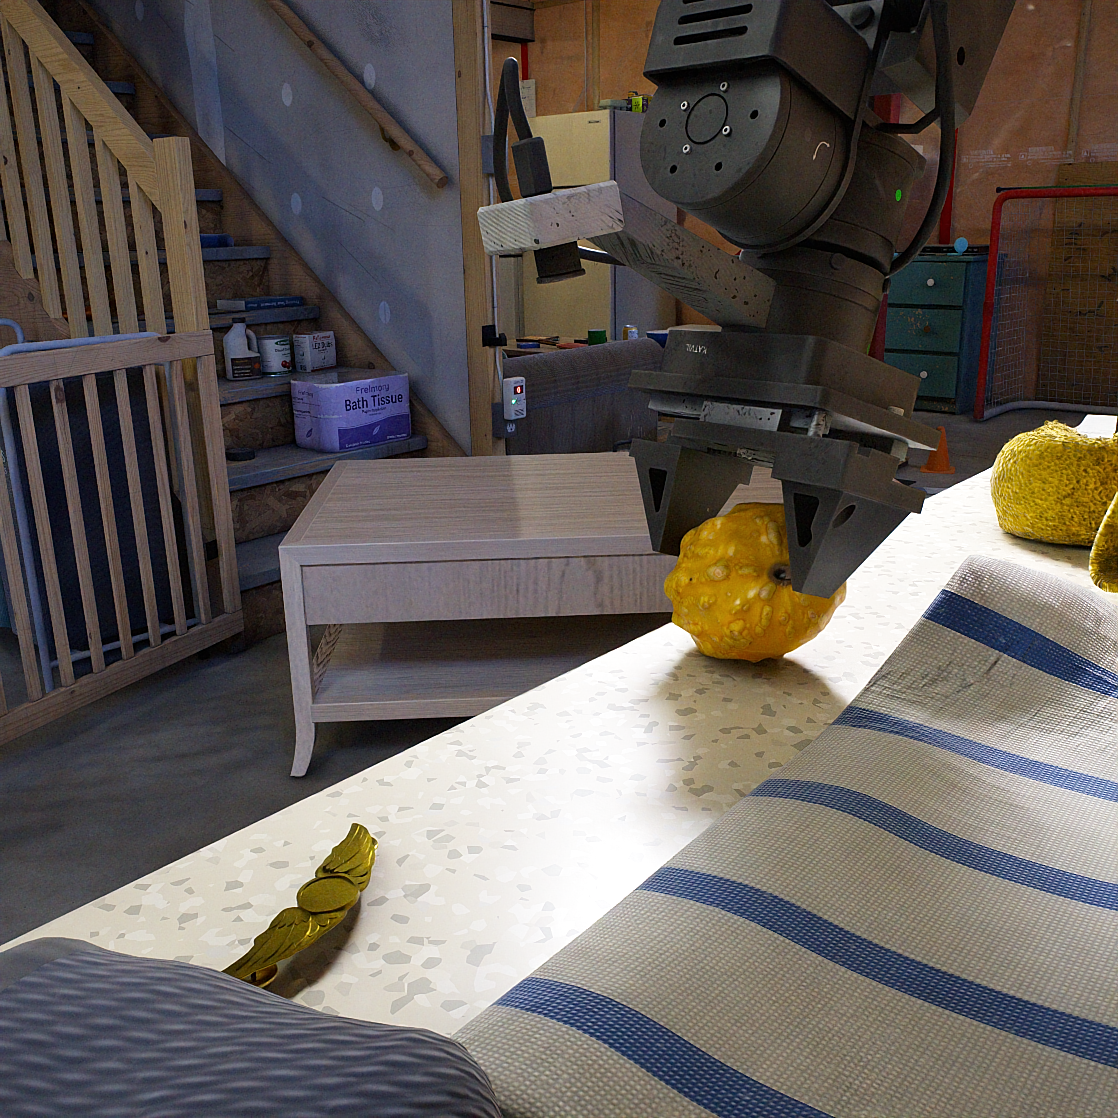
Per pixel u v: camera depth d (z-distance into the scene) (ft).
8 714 7.081
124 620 7.863
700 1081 0.717
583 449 12.464
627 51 23.441
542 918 0.952
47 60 8.844
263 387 10.794
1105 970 0.828
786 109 1.163
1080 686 1.237
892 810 1.038
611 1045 0.739
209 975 0.703
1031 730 1.200
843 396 1.243
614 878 1.007
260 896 0.991
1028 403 19.512
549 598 6.878
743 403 1.357
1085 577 1.799
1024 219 19.201
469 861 1.039
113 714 8.068
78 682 7.554
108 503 7.620
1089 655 1.262
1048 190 16.893
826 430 1.281
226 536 8.674
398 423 11.176
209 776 7.129
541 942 0.920
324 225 11.924
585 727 1.307
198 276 8.328
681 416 11.856
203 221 12.704
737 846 0.996
